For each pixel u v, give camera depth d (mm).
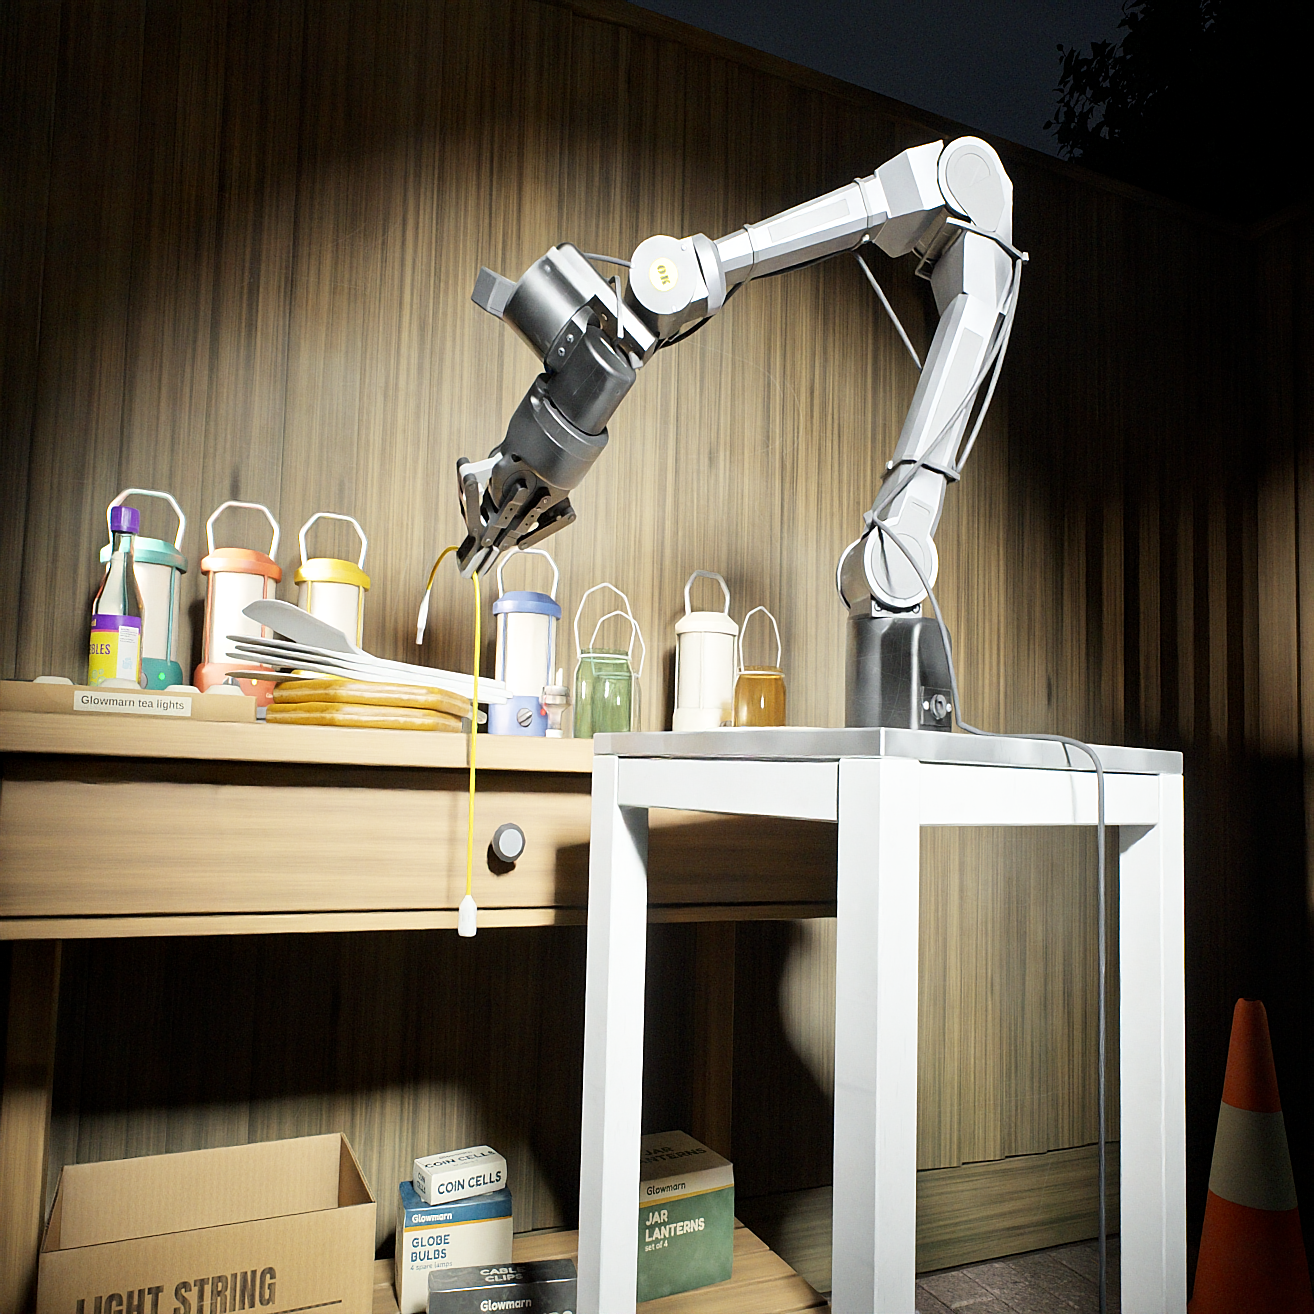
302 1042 1385
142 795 858
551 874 999
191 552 1358
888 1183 596
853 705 833
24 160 1305
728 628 1473
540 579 1553
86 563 1310
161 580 1192
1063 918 1943
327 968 1400
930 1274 1795
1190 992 2063
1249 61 10351
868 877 609
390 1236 1414
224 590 1217
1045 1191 1898
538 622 1353
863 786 617
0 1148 1133
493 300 843
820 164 1801
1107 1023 1973
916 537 819
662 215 1670
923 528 820
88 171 1336
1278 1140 1582
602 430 867
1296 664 2105
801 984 1704
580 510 1588
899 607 819
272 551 1269
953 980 1828
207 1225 1163
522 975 1511
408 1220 1162
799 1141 1687
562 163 1601
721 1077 1492
